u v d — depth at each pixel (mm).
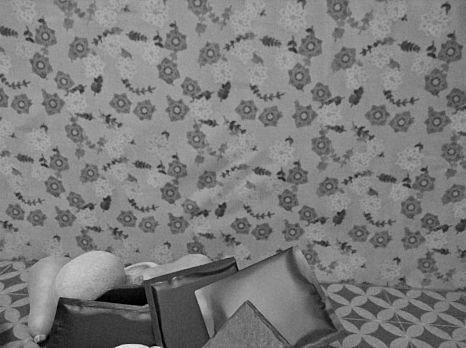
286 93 531
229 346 372
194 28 513
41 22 523
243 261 617
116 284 495
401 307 569
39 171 592
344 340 500
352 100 528
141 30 518
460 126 529
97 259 492
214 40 516
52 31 526
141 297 476
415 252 592
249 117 544
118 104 551
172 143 564
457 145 537
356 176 561
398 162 550
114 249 626
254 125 547
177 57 526
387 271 605
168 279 430
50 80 547
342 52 510
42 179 596
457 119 527
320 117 538
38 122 568
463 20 488
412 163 550
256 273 419
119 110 554
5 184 603
